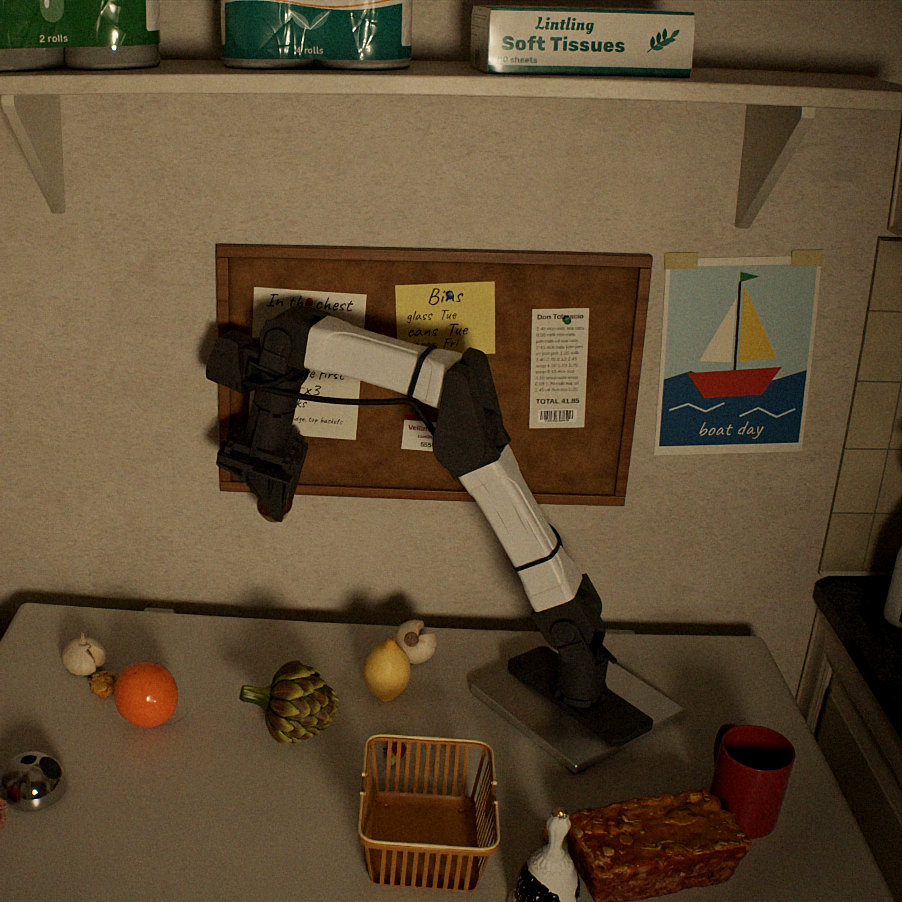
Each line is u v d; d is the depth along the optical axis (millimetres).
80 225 1481
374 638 1493
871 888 996
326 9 1191
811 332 1392
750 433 1445
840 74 1277
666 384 1440
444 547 1557
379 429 1505
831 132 1313
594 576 1541
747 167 1316
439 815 1152
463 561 1560
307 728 1258
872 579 1469
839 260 1360
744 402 1433
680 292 1400
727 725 1156
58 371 1551
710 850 1010
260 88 1177
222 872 1083
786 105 1108
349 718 1326
